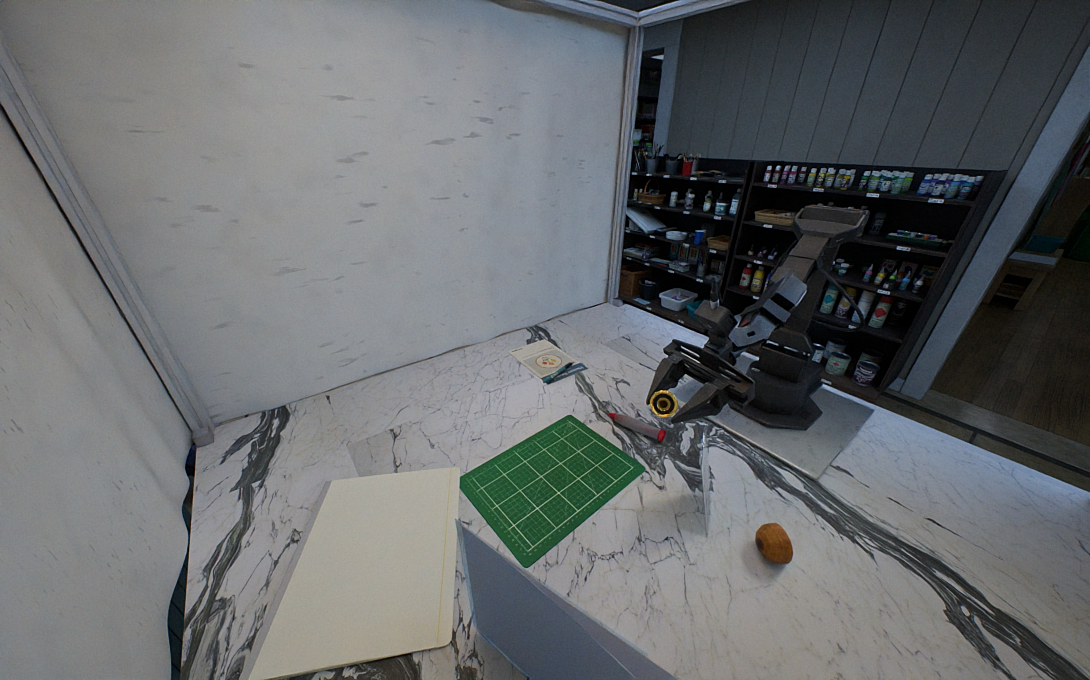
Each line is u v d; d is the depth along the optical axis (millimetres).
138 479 518
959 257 2026
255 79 668
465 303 1110
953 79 1946
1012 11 1751
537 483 698
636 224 3435
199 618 499
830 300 2388
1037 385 2567
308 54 699
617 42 1094
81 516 409
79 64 557
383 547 581
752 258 2658
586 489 687
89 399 475
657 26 3098
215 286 746
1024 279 4221
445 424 844
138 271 675
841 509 657
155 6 577
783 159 2657
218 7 613
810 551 589
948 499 678
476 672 451
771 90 2601
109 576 414
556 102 1042
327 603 509
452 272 1052
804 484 705
